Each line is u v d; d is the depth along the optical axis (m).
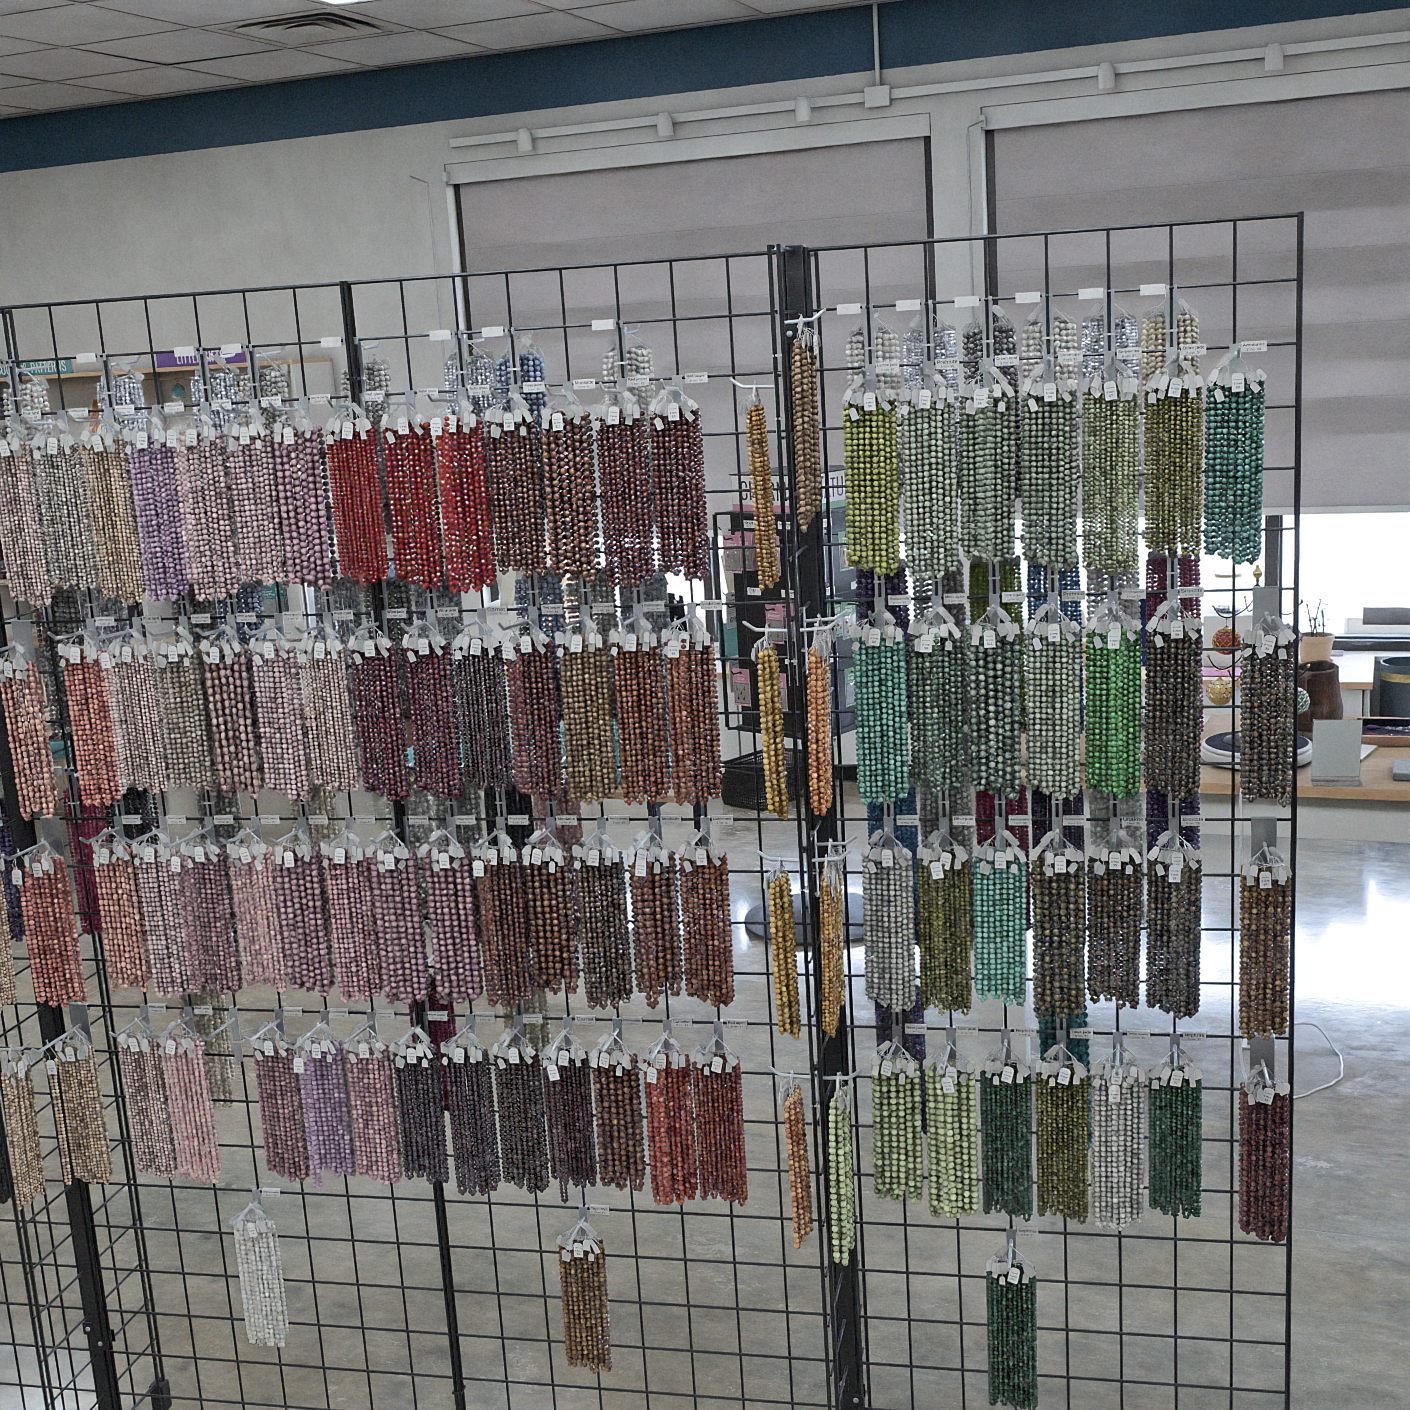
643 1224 3.630
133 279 8.341
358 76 7.677
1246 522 2.139
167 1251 3.640
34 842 2.657
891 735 2.293
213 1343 3.288
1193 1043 4.350
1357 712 6.228
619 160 7.330
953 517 2.215
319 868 2.534
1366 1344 3.061
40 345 8.626
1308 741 4.036
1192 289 6.657
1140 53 6.496
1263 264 6.546
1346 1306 3.180
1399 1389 2.930
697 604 2.347
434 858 2.459
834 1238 2.326
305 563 2.411
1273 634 2.161
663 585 2.381
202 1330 3.334
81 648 2.530
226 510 2.425
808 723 2.277
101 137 8.230
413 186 7.698
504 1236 3.616
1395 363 6.454
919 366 2.116
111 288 8.398
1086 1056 2.404
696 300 7.388
